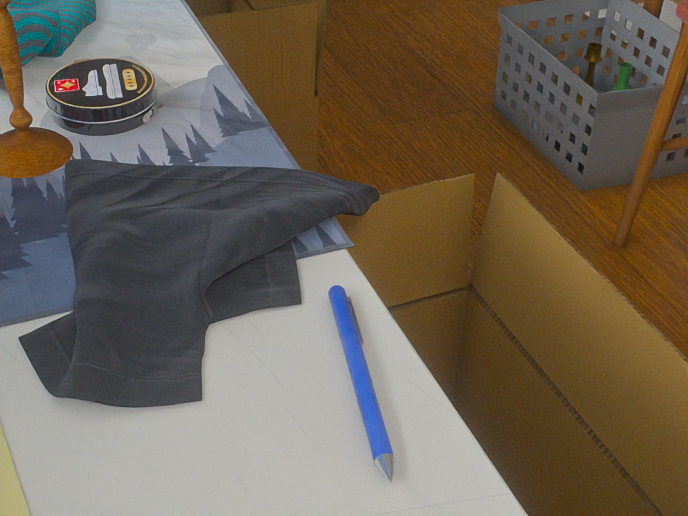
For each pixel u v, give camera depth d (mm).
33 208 645
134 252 587
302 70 1598
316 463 492
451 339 1315
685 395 945
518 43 2126
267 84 1590
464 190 1190
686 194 2037
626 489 1043
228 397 524
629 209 1846
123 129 715
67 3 846
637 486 1030
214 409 517
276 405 521
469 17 2644
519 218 1150
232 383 532
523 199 1139
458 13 2661
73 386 509
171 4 884
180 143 710
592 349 1061
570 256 1075
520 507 475
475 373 1306
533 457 1213
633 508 1039
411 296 1240
